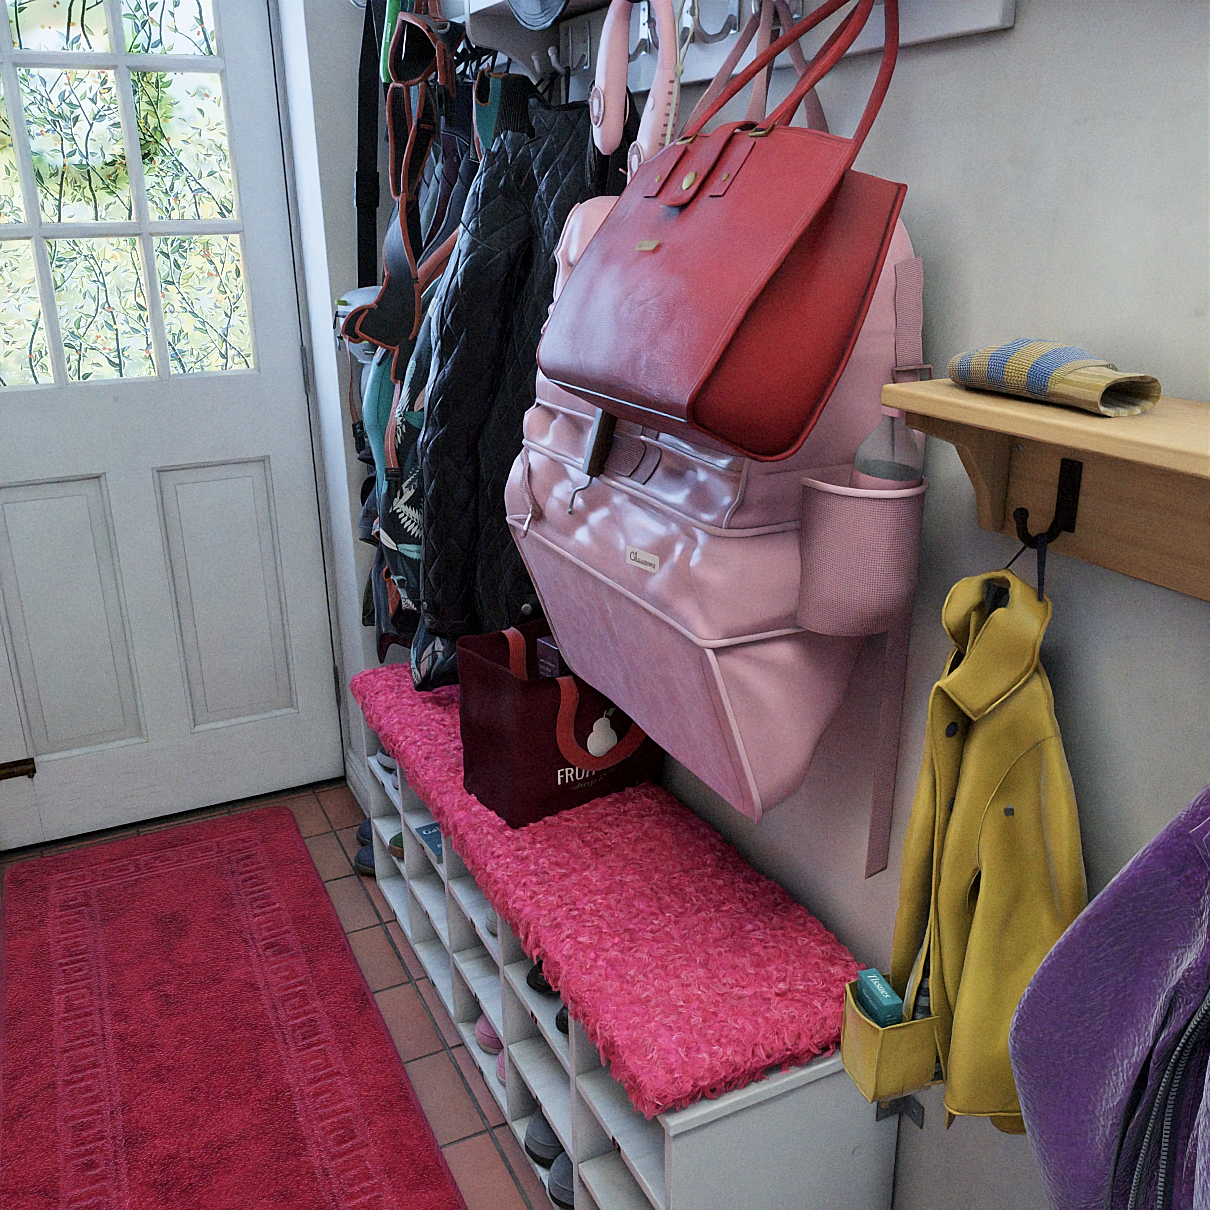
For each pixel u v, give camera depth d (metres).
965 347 1.072
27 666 2.459
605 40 1.305
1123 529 0.922
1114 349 0.924
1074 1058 0.929
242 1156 1.728
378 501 2.046
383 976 2.131
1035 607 0.949
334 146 2.201
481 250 1.650
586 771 1.672
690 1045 1.228
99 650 2.508
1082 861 0.988
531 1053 1.695
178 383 2.414
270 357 2.479
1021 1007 0.931
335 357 2.319
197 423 2.454
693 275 0.925
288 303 2.463
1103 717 0.994
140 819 2.653
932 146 1.069
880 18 1.078
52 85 2.182
